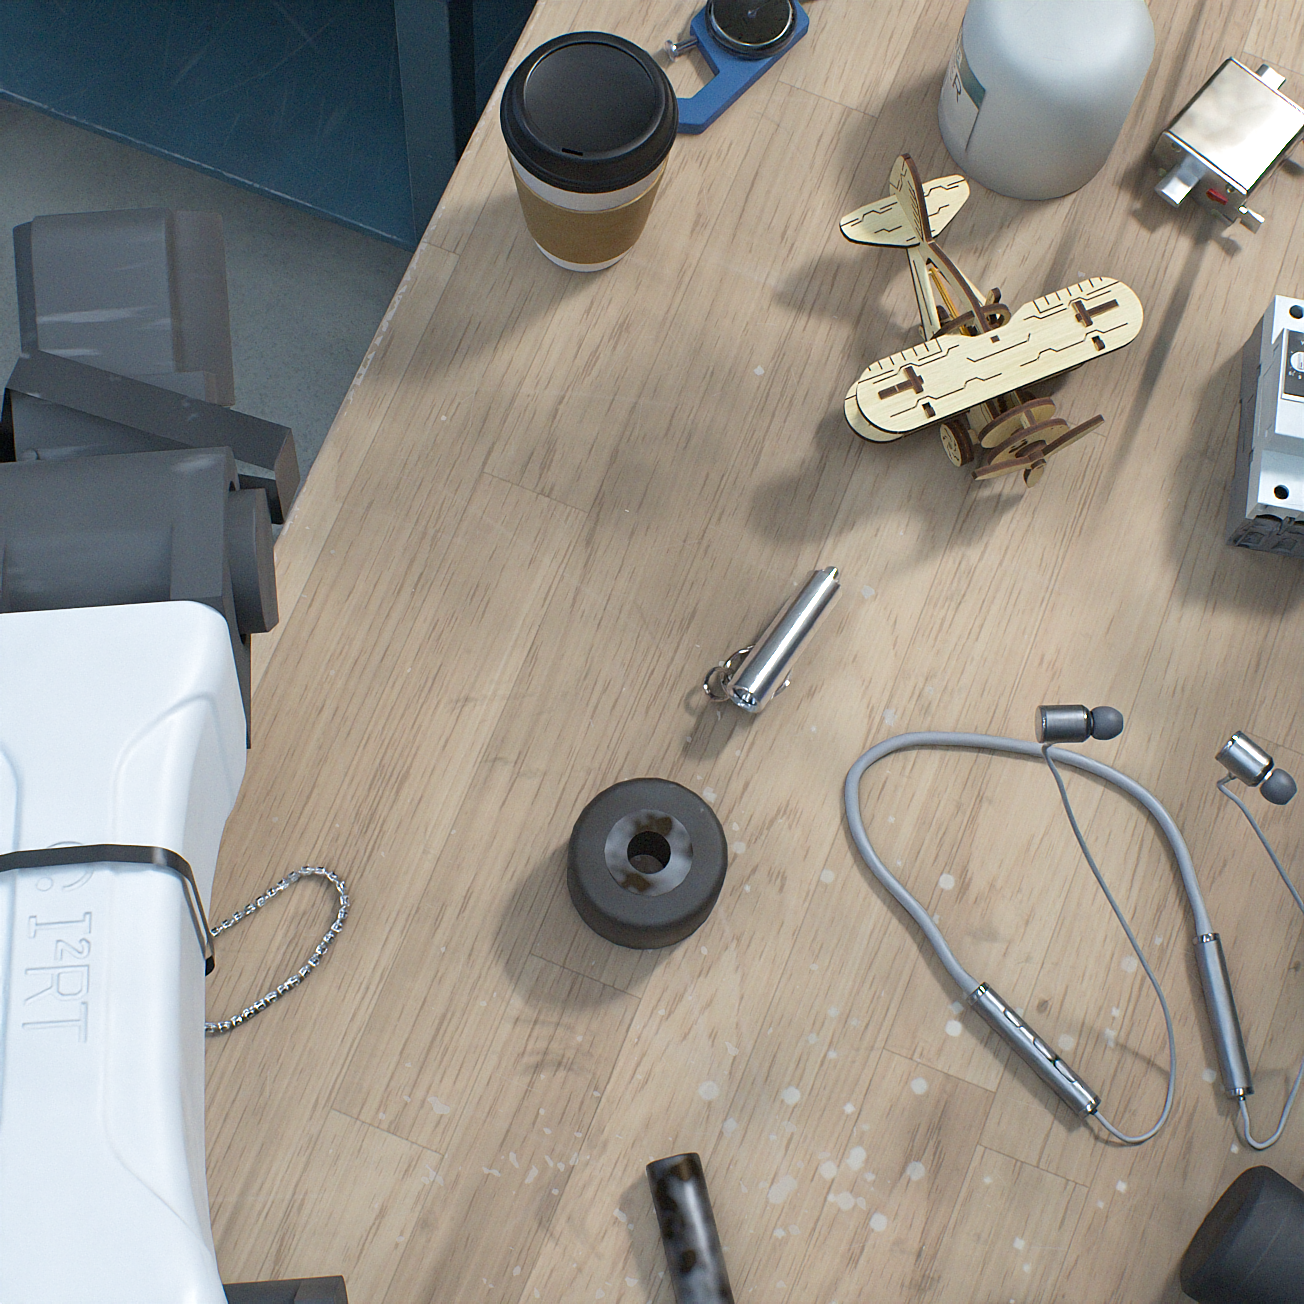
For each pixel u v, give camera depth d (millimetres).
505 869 917
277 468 615
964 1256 881
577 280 990
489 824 921
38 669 540
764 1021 904
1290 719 948
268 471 1917
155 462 582
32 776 521
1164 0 1043
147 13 1793
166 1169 465
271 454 615
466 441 967
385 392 972
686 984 907
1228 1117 900
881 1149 891
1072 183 1002
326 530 954
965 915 919
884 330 990
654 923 873
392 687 936
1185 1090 902
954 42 1032
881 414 915
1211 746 943
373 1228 875
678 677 942
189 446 625
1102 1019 909
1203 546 968
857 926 916
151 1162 465
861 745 937
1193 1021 910
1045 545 965
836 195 1007
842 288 994
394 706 934
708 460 969
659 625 948
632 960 908
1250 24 1042
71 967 491
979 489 971
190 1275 449
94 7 1793
